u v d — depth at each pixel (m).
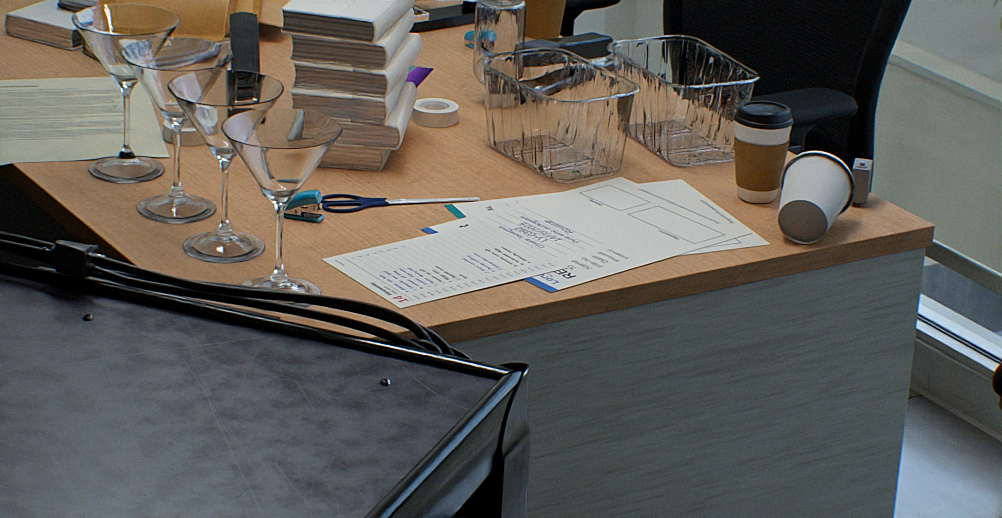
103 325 1.763
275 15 3.401
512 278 2.685
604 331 2.697
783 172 2.885
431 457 1.593
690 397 2.794
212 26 3.284
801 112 3.535
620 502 2.792
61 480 1.550
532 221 2.841
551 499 2.737
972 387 4.177
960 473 4.015
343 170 2.964
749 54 3.970
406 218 2.834
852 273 2.861
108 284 1.816
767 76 3.947
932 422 4.182
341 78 2.932
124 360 1.712
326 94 2.930
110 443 1.599
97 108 3.118
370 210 2.851
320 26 2.918
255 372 1.706
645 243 2.797
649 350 2.739
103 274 1.813
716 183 2.988
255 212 2.828
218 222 2.795
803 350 2.861
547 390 2.682
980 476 4.009
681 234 2.828
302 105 2.940
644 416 2.768
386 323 2.566
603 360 2.709
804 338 2.855
